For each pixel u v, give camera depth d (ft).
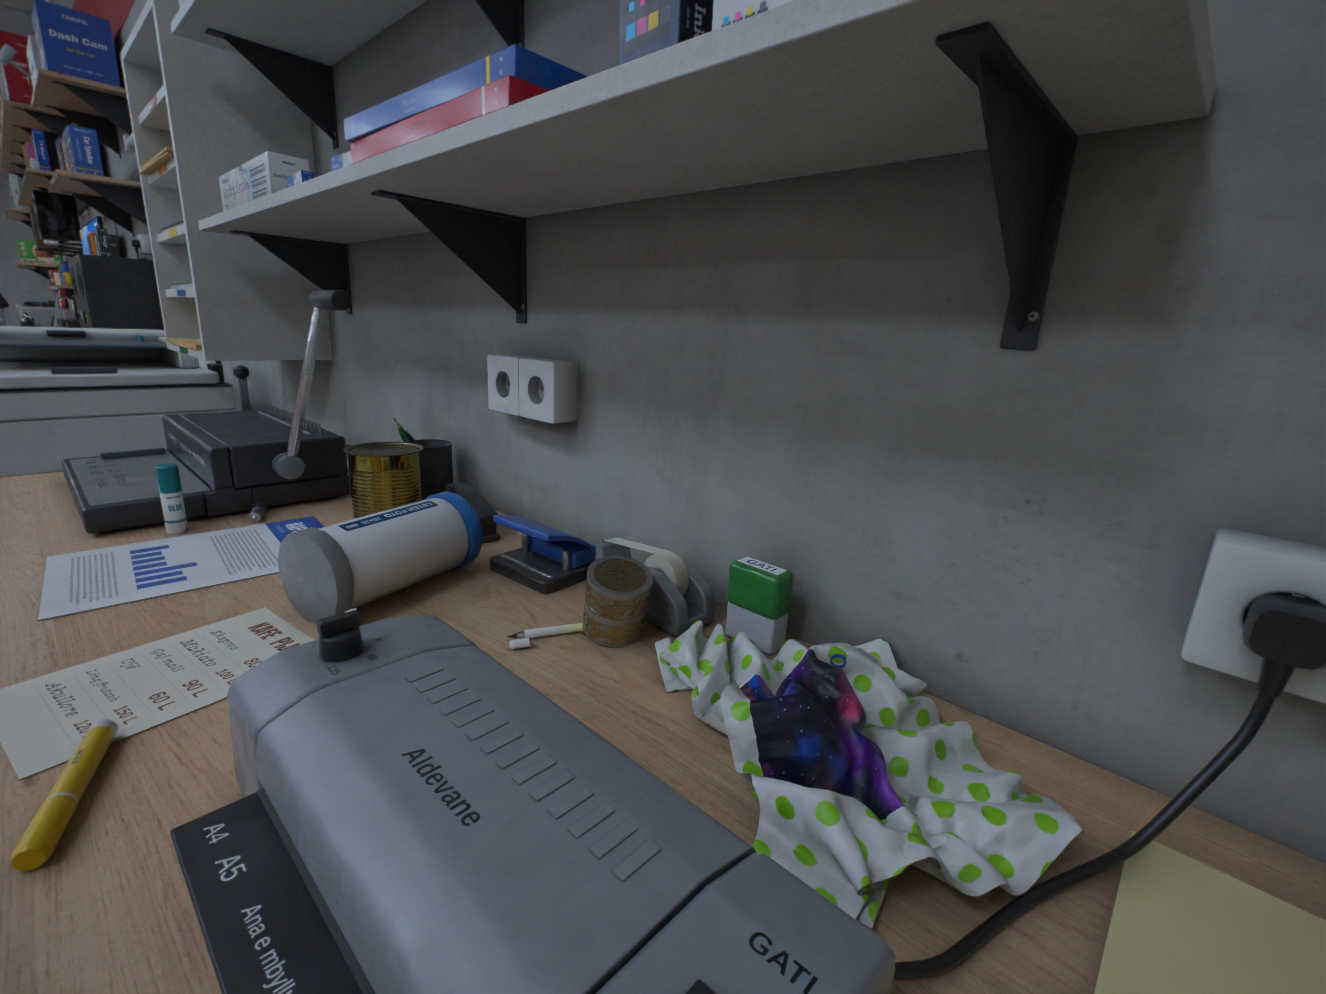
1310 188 1.146
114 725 1.447
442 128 1.754
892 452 1.781
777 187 1.902
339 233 3.672
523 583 2.408
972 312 1.577
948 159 1.560
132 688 1.654
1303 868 1.253
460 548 2.393
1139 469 1.389
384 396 4.189
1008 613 1.631
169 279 4.977
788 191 1.879
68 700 1.591
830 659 1.606
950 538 1.705
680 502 2.404
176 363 5.702
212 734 1.492
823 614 2.030
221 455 2.969
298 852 1.016
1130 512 1.413
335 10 3.209
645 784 1.012
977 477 1.631
